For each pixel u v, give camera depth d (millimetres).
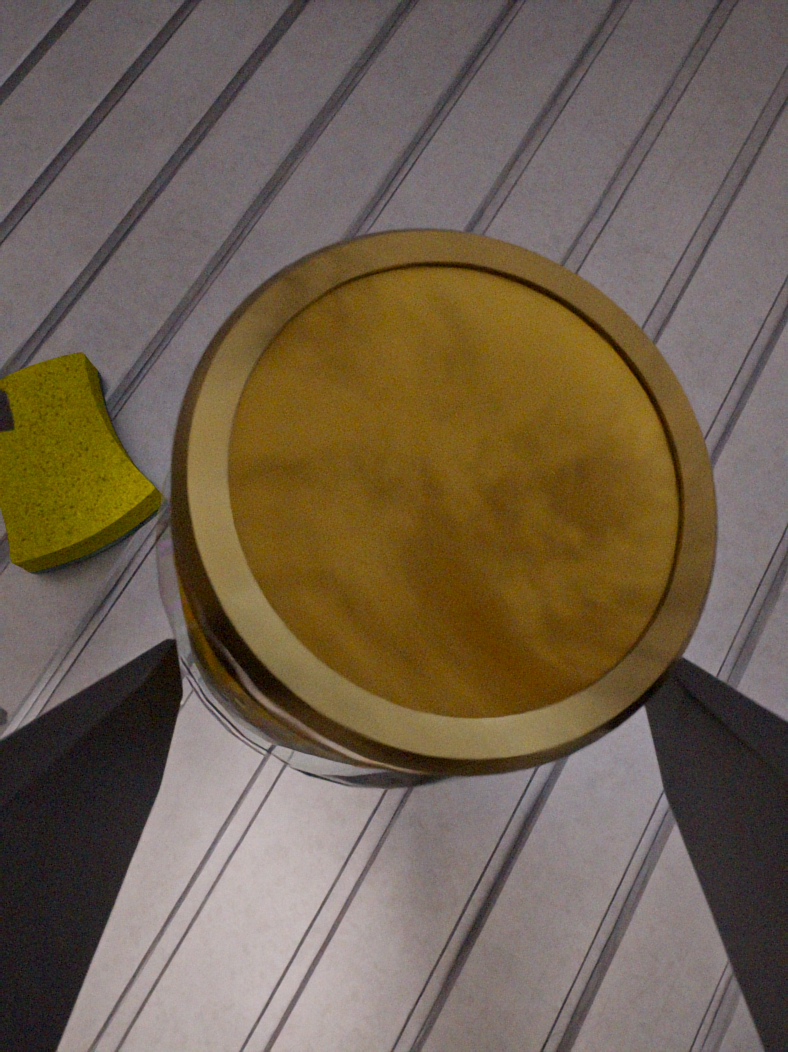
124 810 106
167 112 452
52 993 92
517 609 100
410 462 102
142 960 342
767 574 404
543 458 106
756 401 415
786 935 87
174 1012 337
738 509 399
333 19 471
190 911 358
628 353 110
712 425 412
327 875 352
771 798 88
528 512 103
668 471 109
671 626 102
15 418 374
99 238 431
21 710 371
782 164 452
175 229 433
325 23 470
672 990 343
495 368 107
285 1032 336
